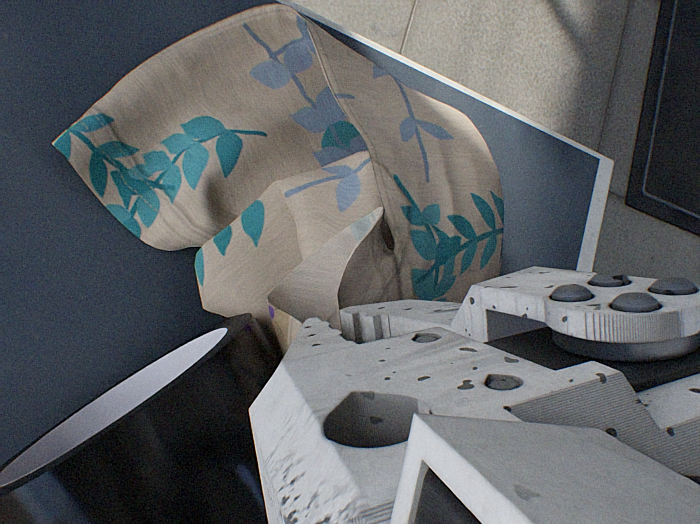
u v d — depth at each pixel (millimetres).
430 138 218
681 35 1122
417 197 194
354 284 164
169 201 206
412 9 905
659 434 56
